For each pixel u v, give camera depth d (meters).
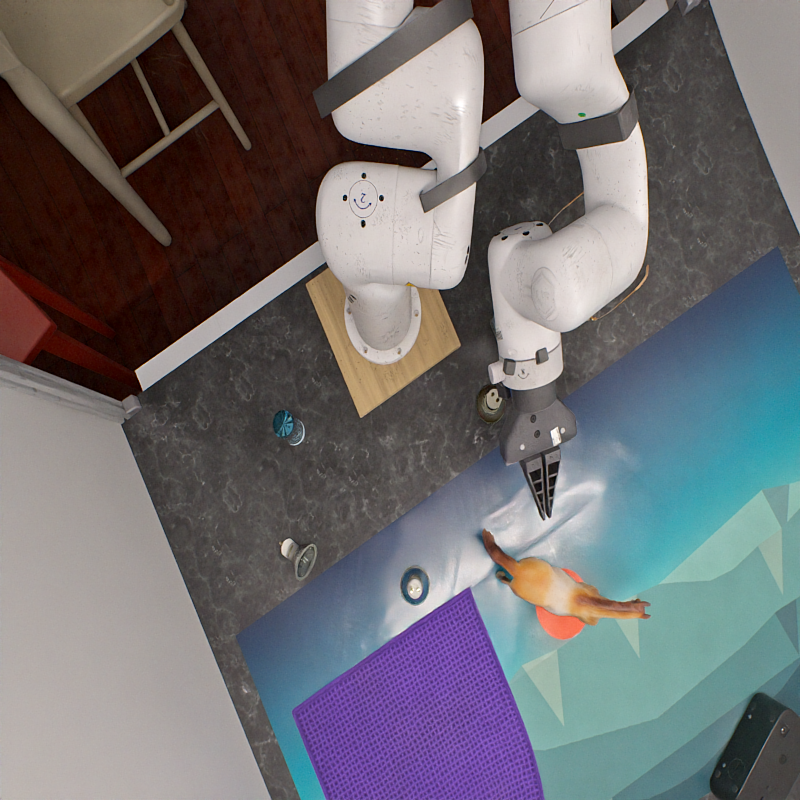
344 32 0.497
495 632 0.869
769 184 0.887
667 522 0.873
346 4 0.487
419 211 0.559
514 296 0.583
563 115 0.530
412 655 0.866
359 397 0.870
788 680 0.868
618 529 0.873
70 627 0.579
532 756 0.863
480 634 0.867
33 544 0.576
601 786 0.864
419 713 0.864
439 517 0.873
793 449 0.876
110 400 0.828
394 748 0.863
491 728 0.864
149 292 1.746
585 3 0.443
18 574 0.541
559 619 0.870
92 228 1.750
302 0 1.767
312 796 0.863
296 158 1.756
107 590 0.666
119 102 1.759
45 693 0.514
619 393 0.878
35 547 0.577
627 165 0.542
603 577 0.871
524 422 0.669
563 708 0.867
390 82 0.504
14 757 0.463
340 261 0.586
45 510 0.615
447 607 0.868
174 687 0.724
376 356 0.861
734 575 0.872
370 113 0.521
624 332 0.881
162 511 0.874
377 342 0.824
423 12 0.504
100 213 1.751
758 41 0.843
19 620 0.520
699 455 0.876
